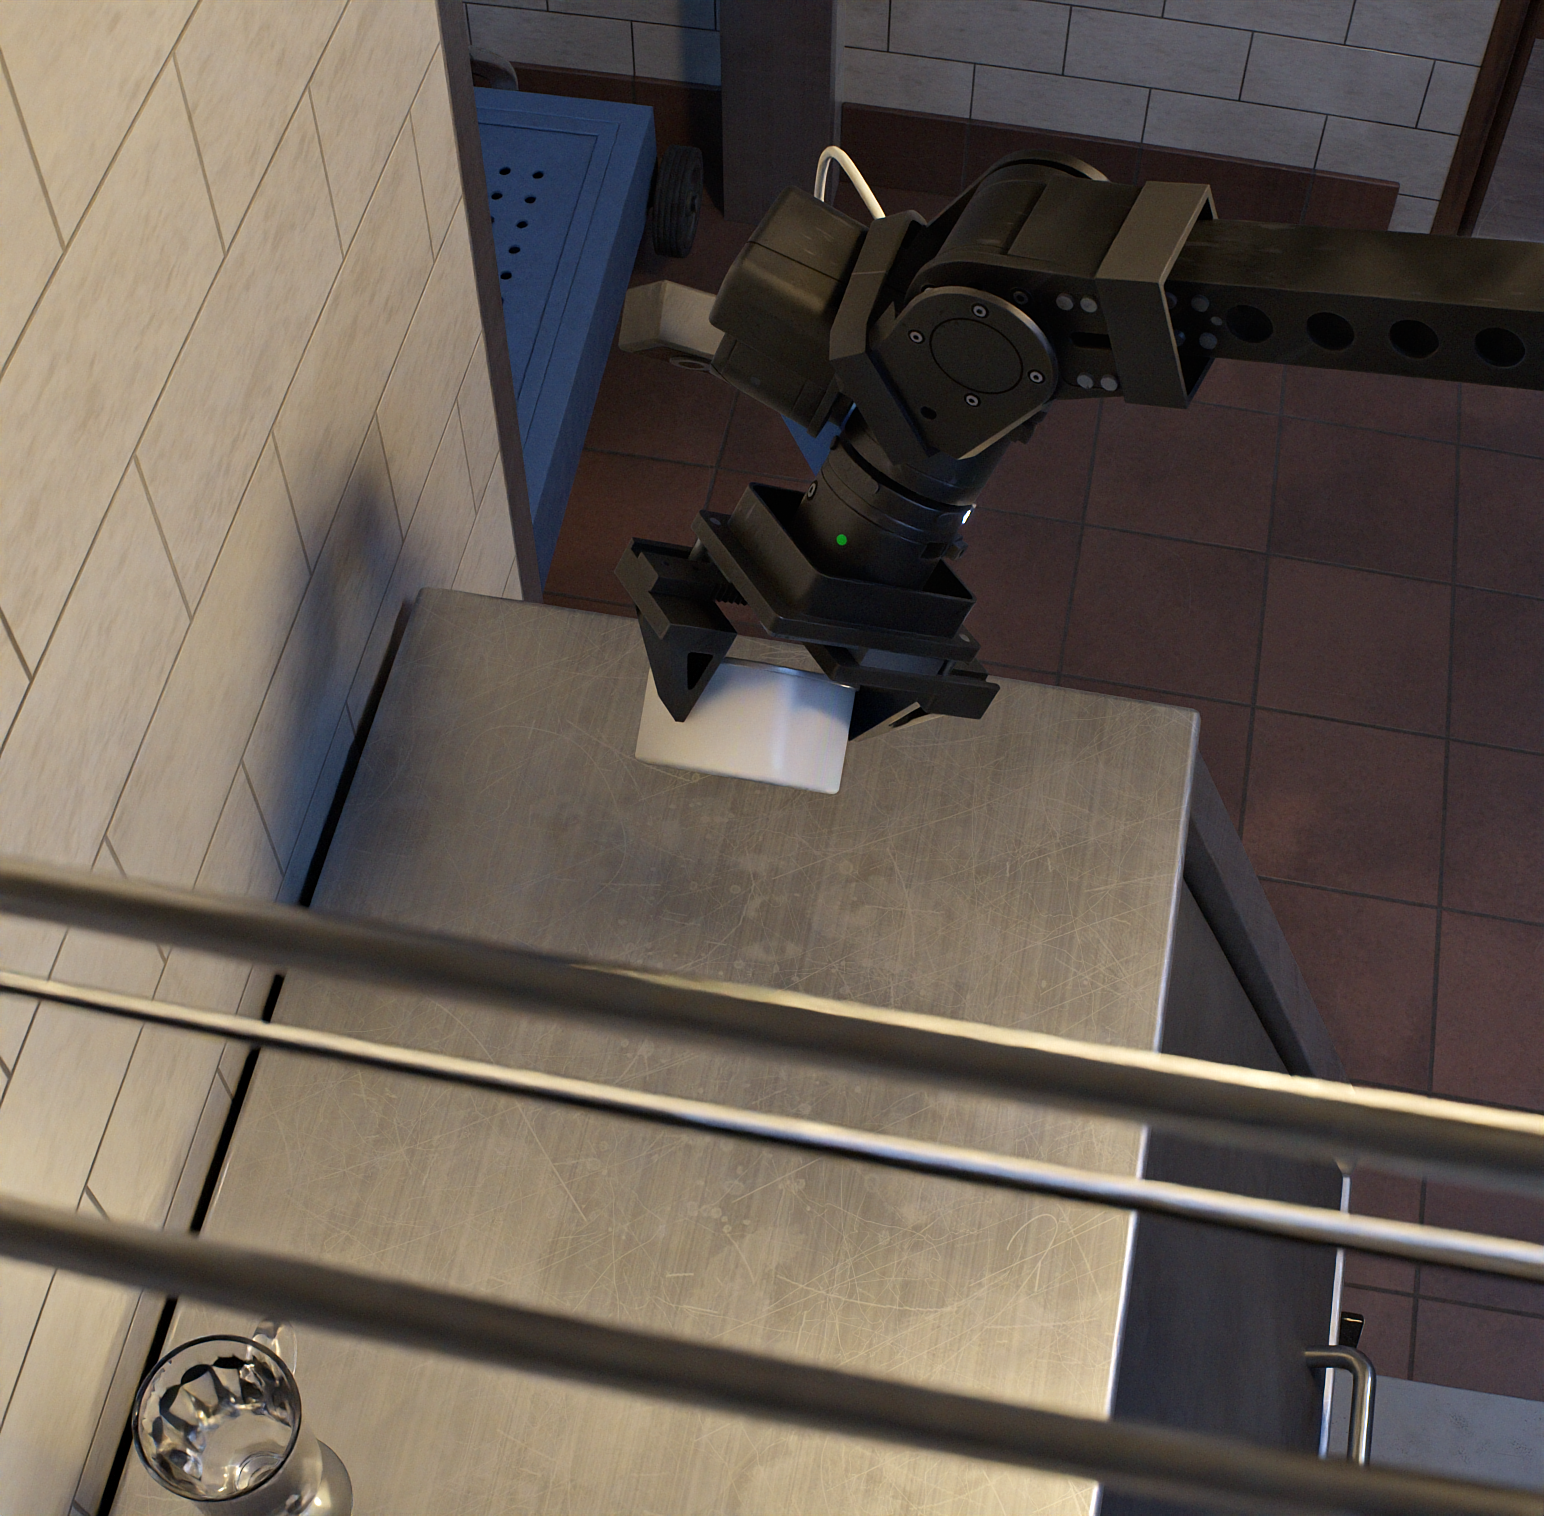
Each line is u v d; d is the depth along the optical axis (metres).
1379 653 2.335
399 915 1.060
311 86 0.901
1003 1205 0.982
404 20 1.001
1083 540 2.415
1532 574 2.389
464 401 1.220
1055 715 1.117
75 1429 0.886
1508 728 2.285
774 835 1.082
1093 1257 0.969
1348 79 2.435
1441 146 2.484
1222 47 2.436
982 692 0.912
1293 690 2.311
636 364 2.553
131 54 0.728
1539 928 2.163
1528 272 0.671
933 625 0.876
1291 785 2.251
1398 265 0.690
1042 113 2.568
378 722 1.118
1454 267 0.682
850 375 0.776
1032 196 0.747
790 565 0.841
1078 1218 0.979
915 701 0.909
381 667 1.151
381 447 1.086
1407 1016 2.115
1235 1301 1.194
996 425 0.770
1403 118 2.463
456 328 1.179
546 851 1.078
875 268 0.789
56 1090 0.818
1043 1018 1.030
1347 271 0.695
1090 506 2.439
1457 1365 1.935
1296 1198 1.318
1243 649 2.339
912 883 1.067
